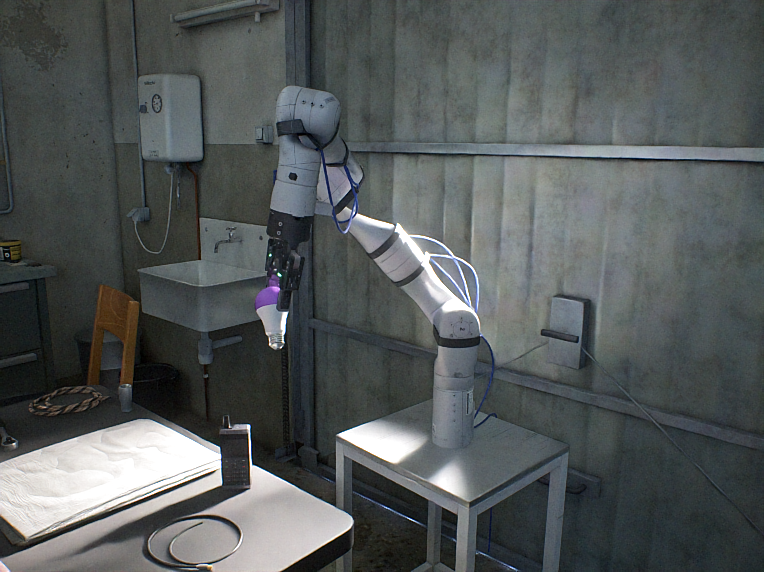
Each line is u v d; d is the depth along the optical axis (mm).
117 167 3543
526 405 2064
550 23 1816
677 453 1779
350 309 2520
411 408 1722
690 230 1656
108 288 2478
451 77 2056
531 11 1857
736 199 1580
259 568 1016
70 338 3511
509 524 2191
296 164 1058
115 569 1007
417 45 2134
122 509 1173
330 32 2369
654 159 1687
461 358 1451
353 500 2604
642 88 1690
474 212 2076
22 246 3254
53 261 3381
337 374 2639
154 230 3388
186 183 3127
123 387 1605
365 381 2539
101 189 3516
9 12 3045
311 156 1063
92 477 1239
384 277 2389
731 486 1697
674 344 1728
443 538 2357
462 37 2018
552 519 1551
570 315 1867
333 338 2621
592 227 1840
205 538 1091
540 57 1859
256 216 2814
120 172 3530
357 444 1513
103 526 1120
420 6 2088
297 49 2491
